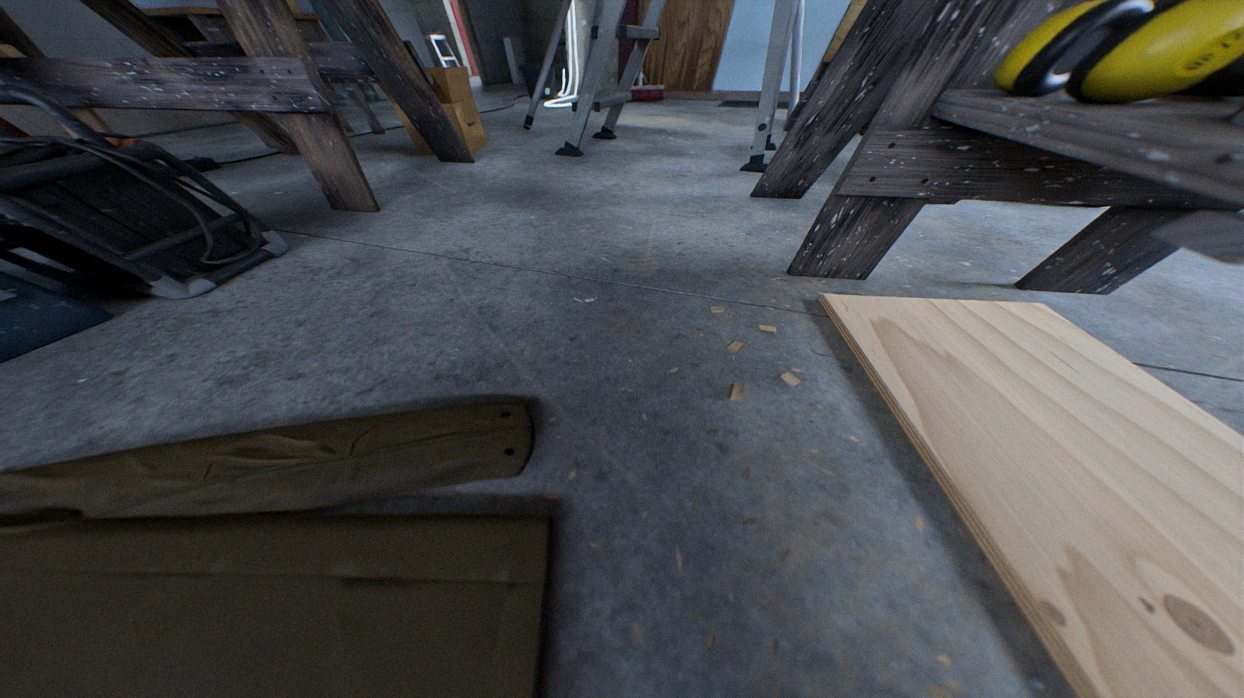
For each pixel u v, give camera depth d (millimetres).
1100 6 263
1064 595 240
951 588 256
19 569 251
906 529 287
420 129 1067
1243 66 244
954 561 269
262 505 295
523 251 678
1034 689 216
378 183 1021
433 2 3748
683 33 2482
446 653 216
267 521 281
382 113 2081
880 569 266
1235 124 213
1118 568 252
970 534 284
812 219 790
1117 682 208
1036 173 422
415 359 447
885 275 599
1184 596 239
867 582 259
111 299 559
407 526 276
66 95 745
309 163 775
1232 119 217
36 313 454
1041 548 262
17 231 473
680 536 284
